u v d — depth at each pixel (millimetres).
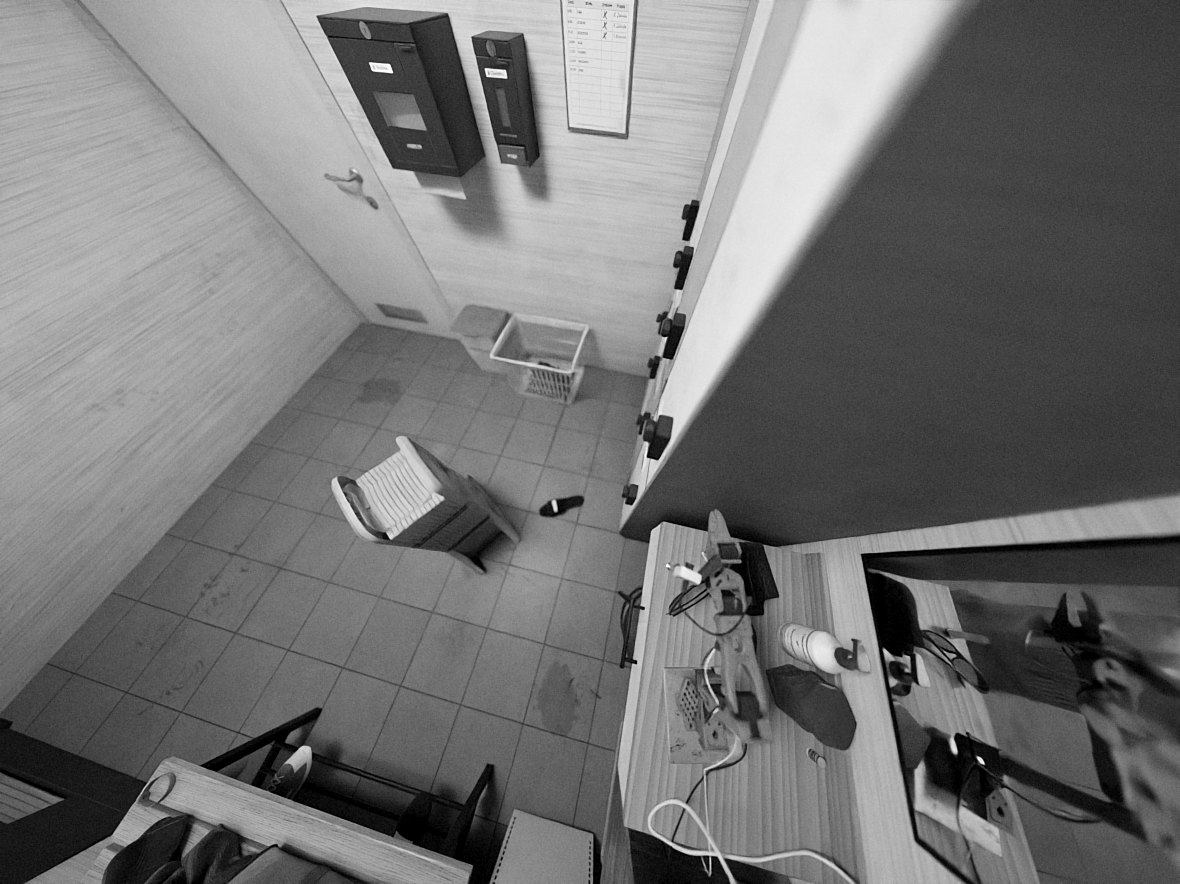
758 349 228
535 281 1566
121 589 1336
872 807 464
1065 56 91
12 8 881
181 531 1471
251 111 1127
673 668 609
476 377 2030
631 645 942
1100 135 102
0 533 1046
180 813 747
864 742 500
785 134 226
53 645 1204
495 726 1158
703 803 521
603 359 2023
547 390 1810
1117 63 89
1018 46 91
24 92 926
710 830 505
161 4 906
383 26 715
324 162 1245
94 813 908
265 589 1360
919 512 428
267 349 1721
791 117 220
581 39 790
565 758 1120
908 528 497
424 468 871
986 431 249
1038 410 216
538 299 1674
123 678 1182
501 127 918
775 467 404
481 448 1764
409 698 1190
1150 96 93
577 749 1134
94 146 1063
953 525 442
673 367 650
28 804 884
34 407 1061
